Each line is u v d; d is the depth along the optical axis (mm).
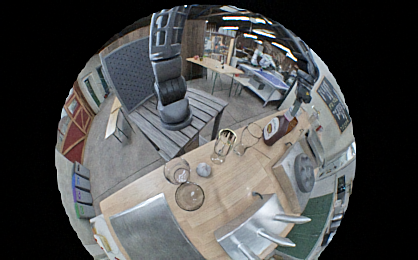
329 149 819
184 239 247
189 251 226
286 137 468
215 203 315
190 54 1471
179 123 473
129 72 312
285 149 430
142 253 185
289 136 477
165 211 283
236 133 436
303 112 731
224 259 218
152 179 331
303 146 419
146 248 203
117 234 193
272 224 210
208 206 310
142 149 1344
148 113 555
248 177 358
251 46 1781
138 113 601
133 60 257
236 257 167
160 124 518
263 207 236
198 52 1483
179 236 250
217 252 235
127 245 182
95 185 953
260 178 359
